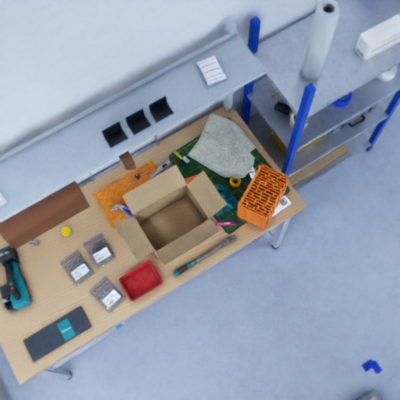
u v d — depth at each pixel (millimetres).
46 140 2487
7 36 1982
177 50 2650
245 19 2757
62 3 1998
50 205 2476
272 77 2892
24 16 1949
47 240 3072
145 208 2956
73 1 2019
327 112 3263
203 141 3255
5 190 2404
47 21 2029
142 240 2877
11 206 2377
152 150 3256
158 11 2333
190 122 3361
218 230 2844
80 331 2878
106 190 3167
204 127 3297
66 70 2317
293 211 3100
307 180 4006
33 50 2112
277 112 3271
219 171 3191
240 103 3534
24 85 2248
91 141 2480
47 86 2334
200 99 2545
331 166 4041
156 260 3017
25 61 2137
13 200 2387
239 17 2713
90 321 2907
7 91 2221
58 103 2473
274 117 3259
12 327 2905
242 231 3065
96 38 2256
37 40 2080
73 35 2166
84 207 2630
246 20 2770
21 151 2470
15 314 2929
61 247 3056
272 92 3320
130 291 2957
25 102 2340
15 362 2841
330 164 4047
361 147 4091
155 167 3212
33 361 2830
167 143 3270
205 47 2616
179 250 2822
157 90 2567
